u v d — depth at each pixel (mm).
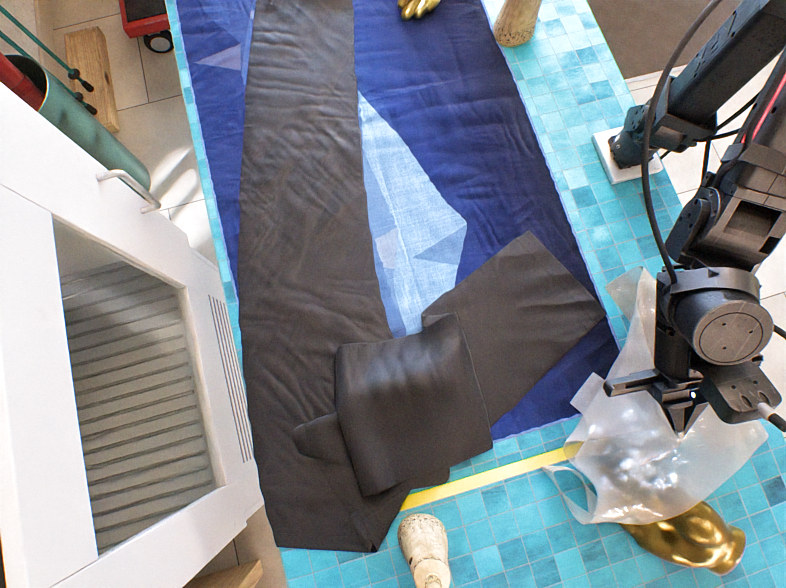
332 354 650
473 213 703
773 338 1384
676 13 1644
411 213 702
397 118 739
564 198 712
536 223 701
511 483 618
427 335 646
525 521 607
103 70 1510
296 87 747
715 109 536
